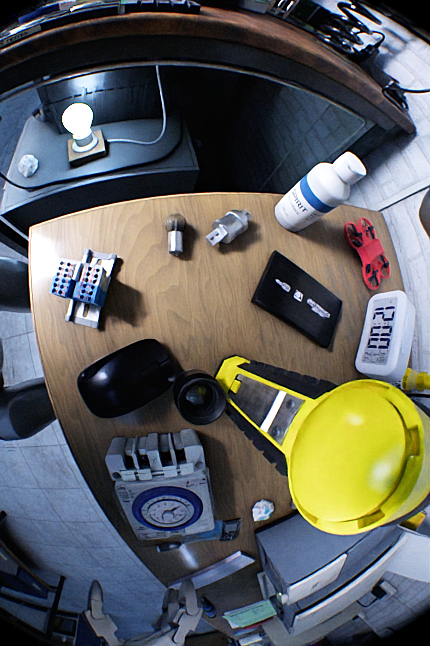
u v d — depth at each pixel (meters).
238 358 0.211
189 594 0.108
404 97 0.135
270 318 0.243
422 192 0.224
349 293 0.278
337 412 0.064
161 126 0.386
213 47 0.098
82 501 0.787
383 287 0.305
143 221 0.214
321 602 0.088
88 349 0.195
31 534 0.633
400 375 0.208
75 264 0.160
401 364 0.205
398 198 0.278
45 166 0.317
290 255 0.255
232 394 0.161
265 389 0.124
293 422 0.091
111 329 0.202
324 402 0.076
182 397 0.157
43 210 0.360
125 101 0.298
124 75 0.223
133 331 0.207
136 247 0.211
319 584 0.111
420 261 0.283
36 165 0.298
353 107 0.170
